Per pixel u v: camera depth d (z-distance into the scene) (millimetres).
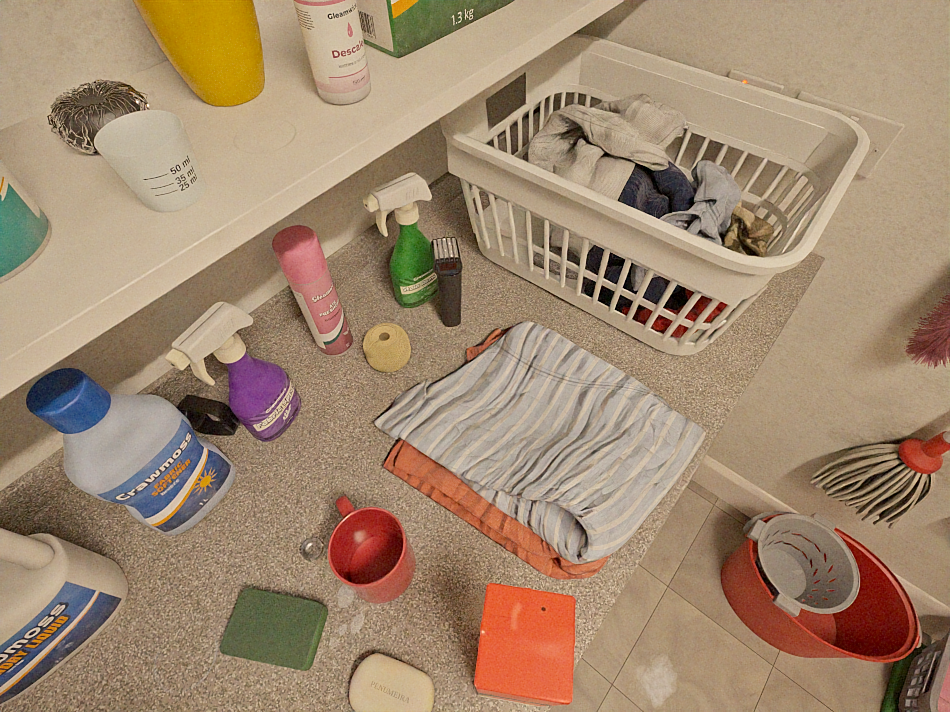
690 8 789
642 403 652
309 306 686
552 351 706
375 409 730
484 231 830
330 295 691
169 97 464
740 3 743
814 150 752
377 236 877
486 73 497
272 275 758
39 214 348
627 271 685
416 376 762
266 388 640
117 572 584
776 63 762
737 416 1308
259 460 686
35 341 304
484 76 497
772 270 550
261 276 743
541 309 835
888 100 705
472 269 889
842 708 1257
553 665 348
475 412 688
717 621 1370
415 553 615
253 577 601
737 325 812
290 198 393
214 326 537
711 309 644
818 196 694
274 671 546
